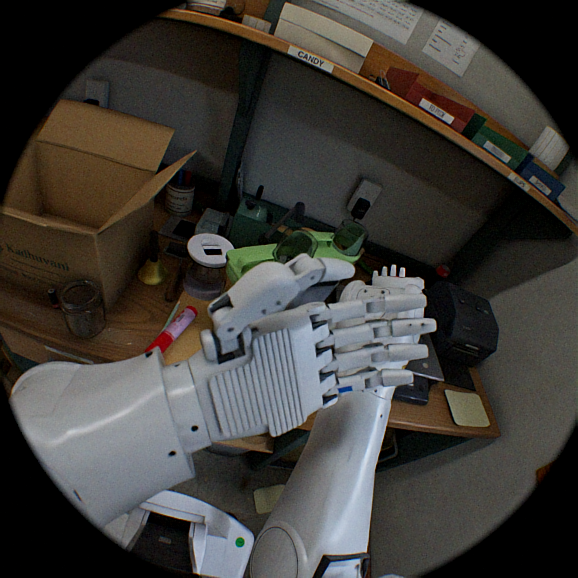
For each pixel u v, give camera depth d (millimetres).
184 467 124
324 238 548
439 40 602
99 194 579
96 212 613
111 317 521
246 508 1087
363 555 225
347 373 300
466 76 660
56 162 518
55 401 118
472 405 746
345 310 193
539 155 657
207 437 141
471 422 703
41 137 479
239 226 694
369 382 209
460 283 1101
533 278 794
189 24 593
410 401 661
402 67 641
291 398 173
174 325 531
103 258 436
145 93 733
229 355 157
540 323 734
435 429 653
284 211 990
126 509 109
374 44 608
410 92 440
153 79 706
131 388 123
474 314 796
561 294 690
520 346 777
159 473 115
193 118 790
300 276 141
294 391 174
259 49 517
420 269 1151
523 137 754
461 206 952
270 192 959
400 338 298
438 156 835
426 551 795
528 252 833
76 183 558
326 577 202
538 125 715
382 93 435
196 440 138
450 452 890
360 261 1001
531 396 693
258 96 718
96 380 132
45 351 503
